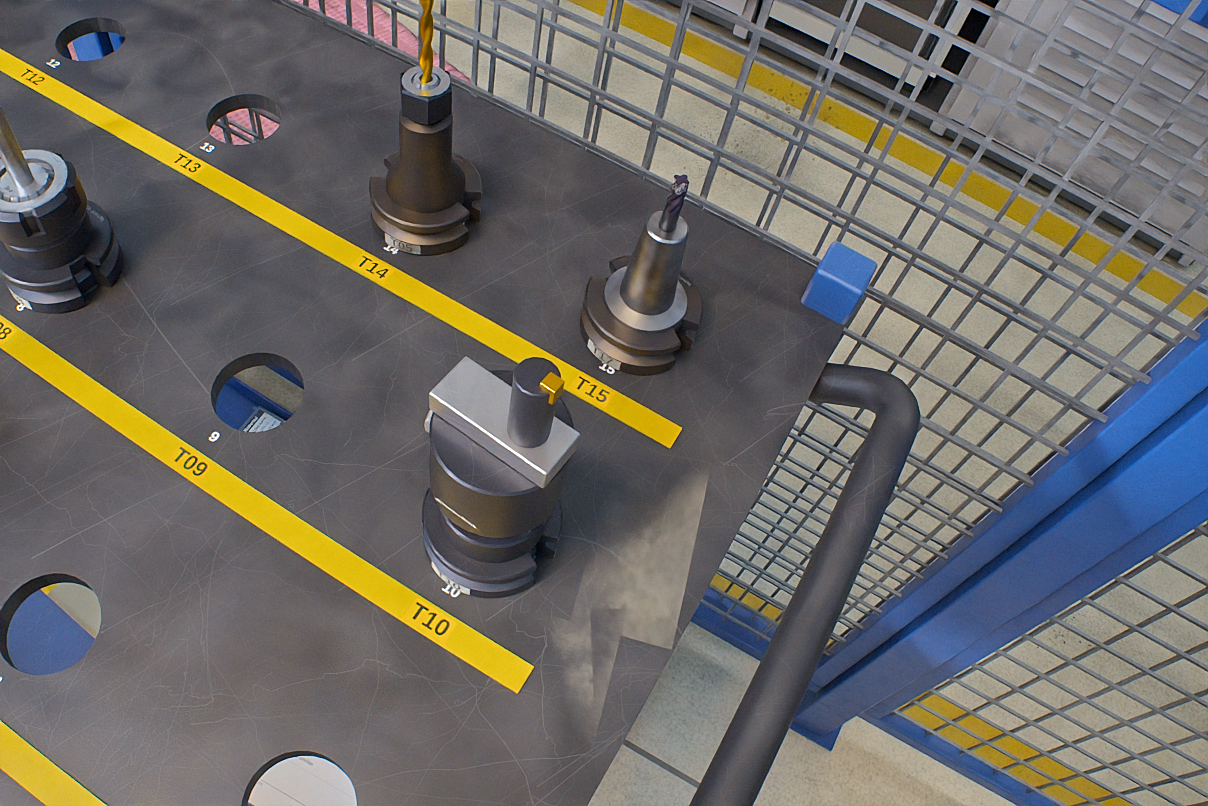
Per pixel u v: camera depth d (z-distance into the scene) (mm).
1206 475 572
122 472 423
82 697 367
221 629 392
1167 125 497
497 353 488
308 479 436
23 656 991
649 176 672
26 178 417
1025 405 1576
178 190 518
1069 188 507
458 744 382
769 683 394
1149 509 621
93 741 359
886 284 1677
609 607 424
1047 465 687
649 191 566
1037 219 536
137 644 383
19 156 407
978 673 1301
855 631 1016
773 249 555
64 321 462
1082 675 1320
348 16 777
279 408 1175
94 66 563
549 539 413
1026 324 649
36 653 995
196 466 429
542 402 308
